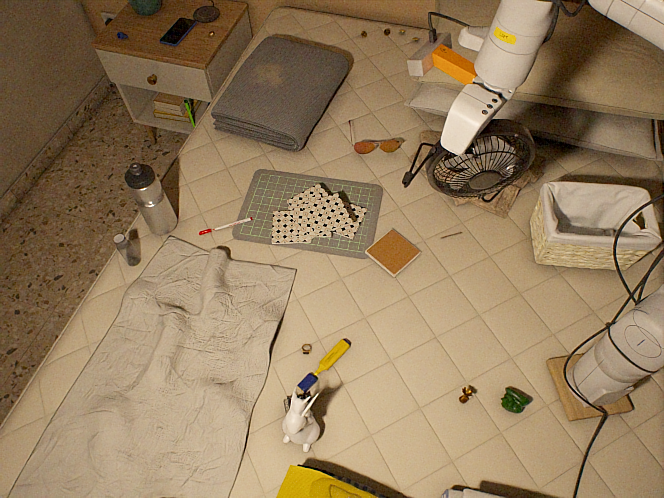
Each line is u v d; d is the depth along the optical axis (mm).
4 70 1914
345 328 1148
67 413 1056
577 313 1153
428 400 1055
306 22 1781
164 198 1229
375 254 1239
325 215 1252
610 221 1223
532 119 1375
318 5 1848
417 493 961
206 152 1454
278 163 1424
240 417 1023
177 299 1193
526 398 1023
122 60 1828
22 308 1847
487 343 1120
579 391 1009
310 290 1203
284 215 1310
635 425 1018
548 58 1257
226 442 997
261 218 1318
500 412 1038
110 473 984
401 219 1308
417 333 1137
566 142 1396
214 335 1142
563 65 1248
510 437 1011
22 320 1820
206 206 1348
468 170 895
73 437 1029
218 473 985
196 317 1154
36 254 1973
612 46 1258
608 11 545
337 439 1018
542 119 1366
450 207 1325
